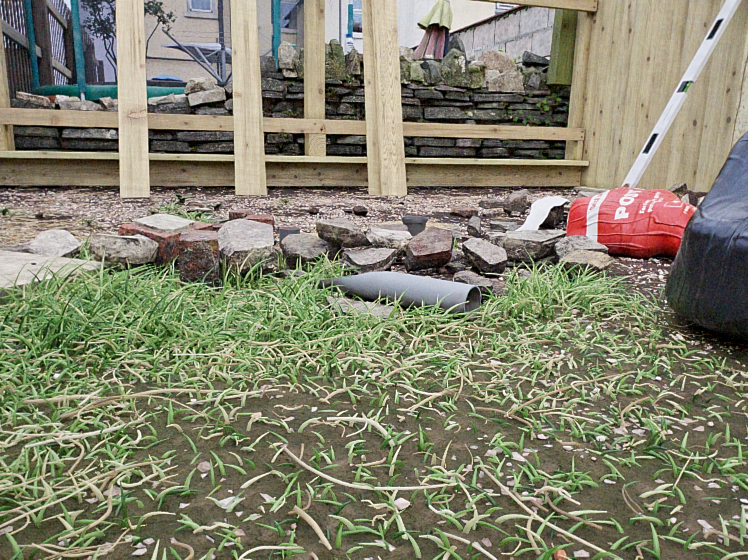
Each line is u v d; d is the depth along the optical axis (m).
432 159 3.713
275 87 3.645
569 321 0.949
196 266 1.019
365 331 0.852
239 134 3.068
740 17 2.947
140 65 2.936
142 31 2.975
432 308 0.902
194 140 3.585
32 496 0.454
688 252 0.852
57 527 0.418
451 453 0.535
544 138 3.996
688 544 0.406
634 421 0.584
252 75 3.086
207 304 0.904
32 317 0.889
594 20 3.948
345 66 3.778
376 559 0.391
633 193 1.597
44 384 0.661
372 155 3.298
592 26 3.966
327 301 1.028
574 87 4.101
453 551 0.397
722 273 0.792
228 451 0.527
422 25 4.526
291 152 3.779
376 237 1.375
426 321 0.892
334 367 0.727
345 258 1.264
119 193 3.077
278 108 3.710
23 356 0.748
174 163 3.346
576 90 4.082
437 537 0.415
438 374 0.711
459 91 4.033
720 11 2.897
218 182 3.437
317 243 1.291
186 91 3.608
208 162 3.398
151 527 0.419
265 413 0.599
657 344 0.834
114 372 0.683
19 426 0.544
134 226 1.179
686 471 0.487
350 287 1.046
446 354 0.762
